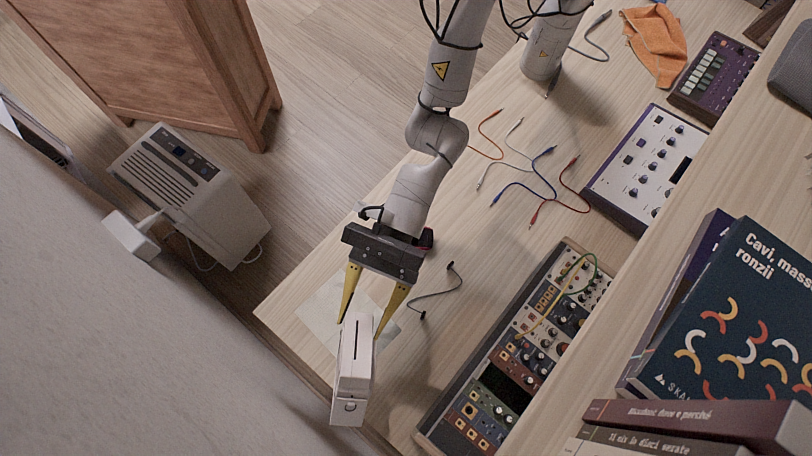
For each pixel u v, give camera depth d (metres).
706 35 1.187
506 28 2.201
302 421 0.944
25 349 0.341
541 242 0.947
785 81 0.502
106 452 0.313
